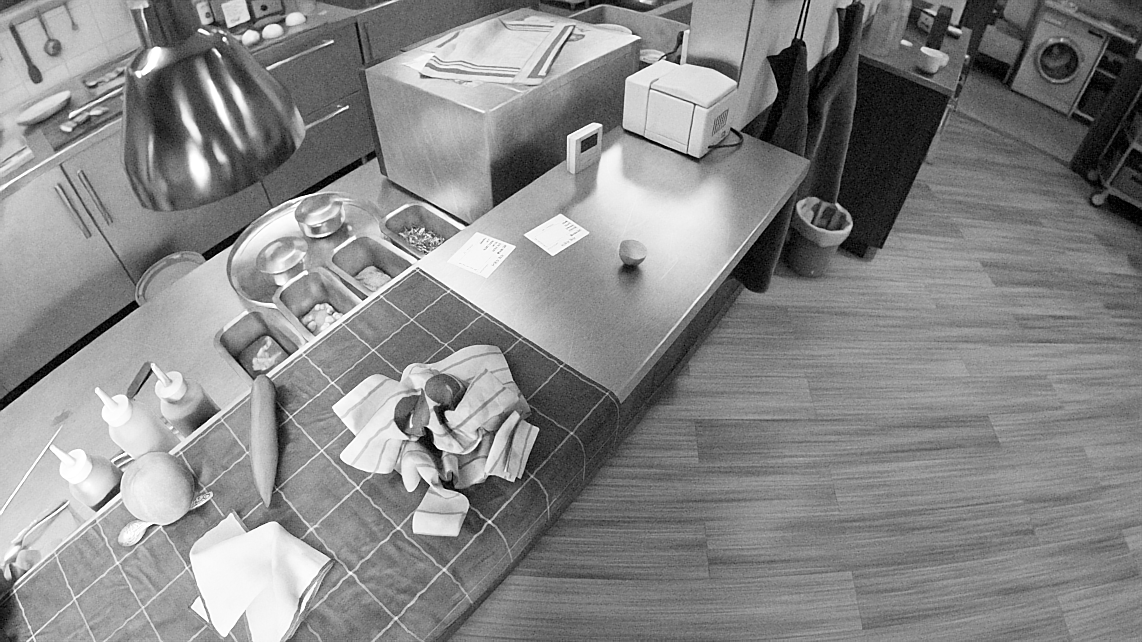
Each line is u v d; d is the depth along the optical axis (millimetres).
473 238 864
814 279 2247
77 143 1473
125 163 328
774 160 1047
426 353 705
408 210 1011
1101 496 1473
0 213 1342
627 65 1152
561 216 904
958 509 1505
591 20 1722
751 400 1828
